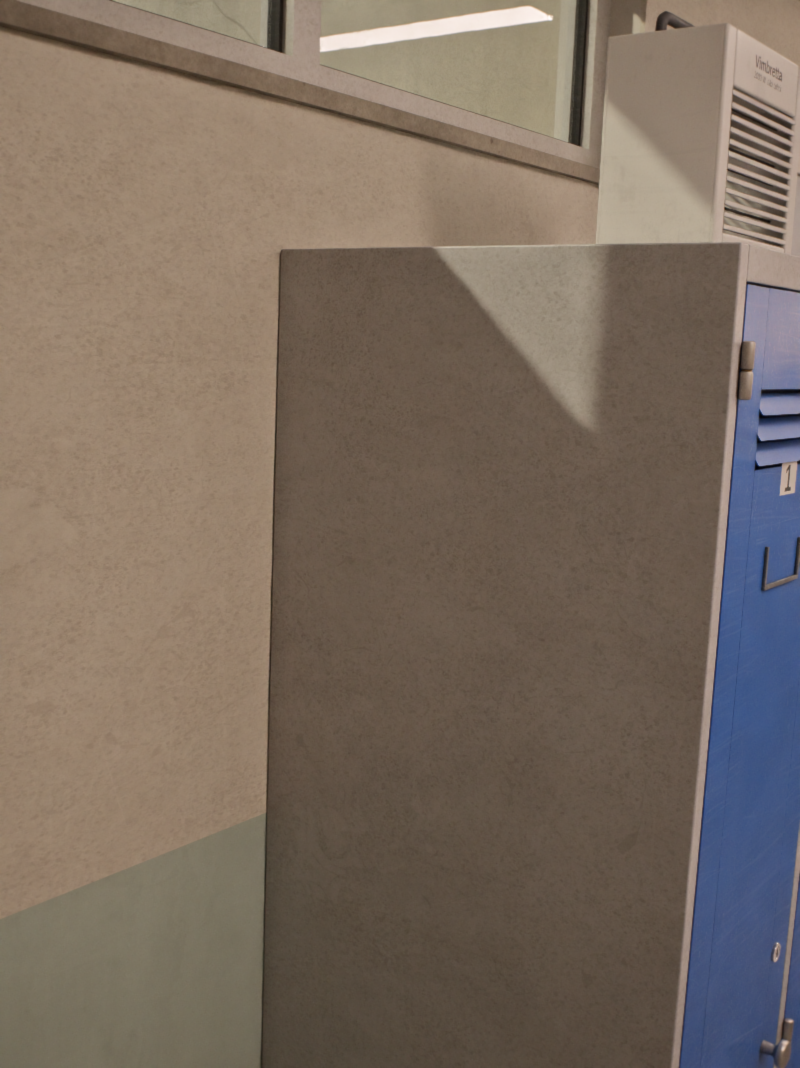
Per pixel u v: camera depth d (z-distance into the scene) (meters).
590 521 1.078
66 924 1.149
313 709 1.301
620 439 1.052
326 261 1.228
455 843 1.205
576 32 1.850
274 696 1.334
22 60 0.993
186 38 1.205
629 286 1.032
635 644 1.063
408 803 1.236
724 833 1.111
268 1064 1.402
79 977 1.170
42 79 1.011
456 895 1.210
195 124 1.151
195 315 1.183
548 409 1.092
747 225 1.373
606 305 1.047
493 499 1.137
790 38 2.302
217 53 1.240
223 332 1.216
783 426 1.107
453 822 1.203
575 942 1.131
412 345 1.175
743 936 1.194
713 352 0.993
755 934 1.223
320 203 1.306
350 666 1.264
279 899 1.362
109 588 1.140
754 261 0.996
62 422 1.073
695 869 1.064
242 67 1.174
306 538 1.283
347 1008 1.316
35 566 1.070
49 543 1.079
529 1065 1.177
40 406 1.053
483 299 1.121
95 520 1.117
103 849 1.175
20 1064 1.124
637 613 1.059
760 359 1.033
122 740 1.177
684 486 1.021
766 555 1.099
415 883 1.241
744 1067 1.254
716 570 1.013
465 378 1.142
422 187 1.445
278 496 1.301
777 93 1.264
